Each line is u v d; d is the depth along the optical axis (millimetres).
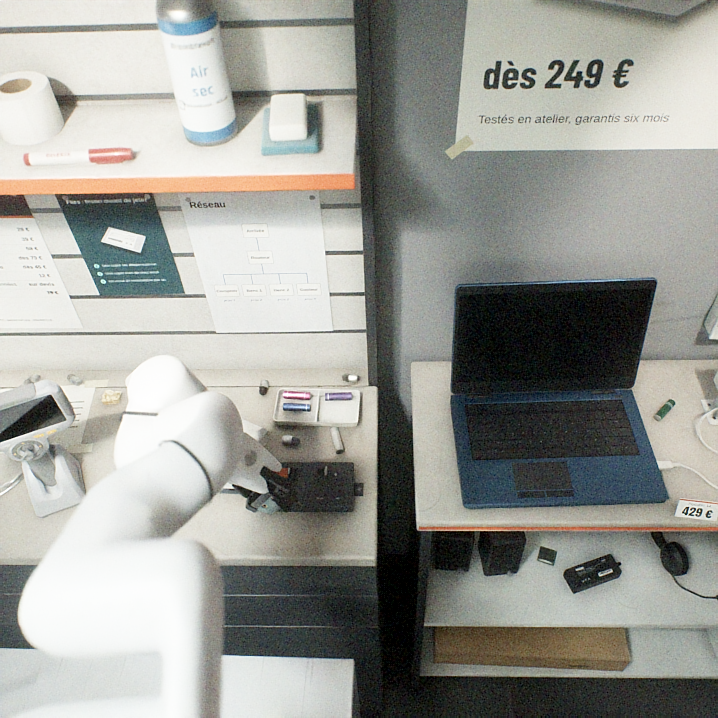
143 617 507
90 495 626
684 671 1732
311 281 1185
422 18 892
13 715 1059
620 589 1545
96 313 1254
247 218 1090
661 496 1127
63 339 1306
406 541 1927
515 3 873
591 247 1159
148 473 651
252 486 946
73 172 849
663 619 1499
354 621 1309
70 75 926
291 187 845
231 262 1157
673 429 1232
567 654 1696
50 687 1084
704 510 1108
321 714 1046
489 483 1154
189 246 1136
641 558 1590
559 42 908
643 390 1290
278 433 1254
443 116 991
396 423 1528
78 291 1215
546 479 1155
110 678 1090
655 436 1223
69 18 871
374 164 1051
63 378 1356
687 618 1498
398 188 1081
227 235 1116
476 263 1189
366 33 836
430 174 1062
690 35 898
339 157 851
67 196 1066
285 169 838
